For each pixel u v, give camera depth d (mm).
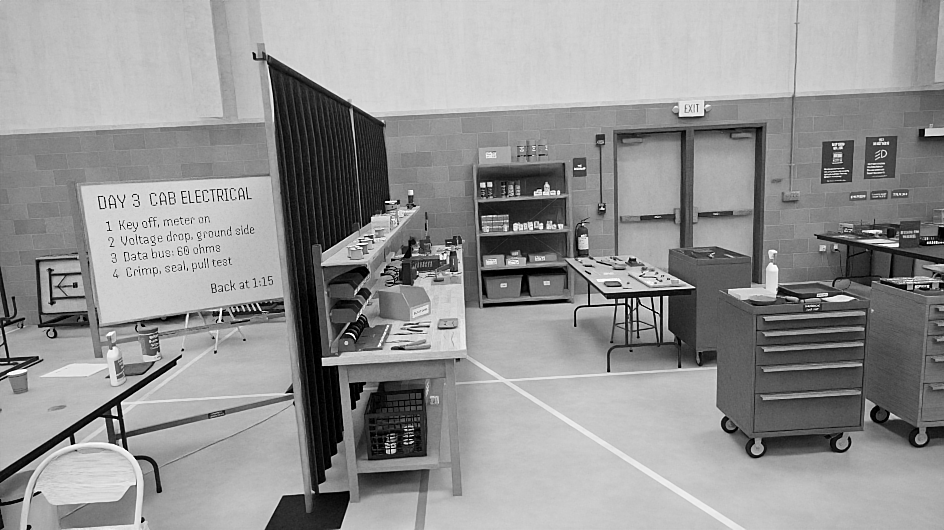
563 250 8010
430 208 7856
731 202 8138
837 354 3403
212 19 7436
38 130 7525
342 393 3181
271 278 4226
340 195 4408
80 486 2340
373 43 7637
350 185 4871
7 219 7691
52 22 7422
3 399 3066
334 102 4461
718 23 7733
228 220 4039
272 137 2881
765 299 3493
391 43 7644
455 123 7689
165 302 3905
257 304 7349
